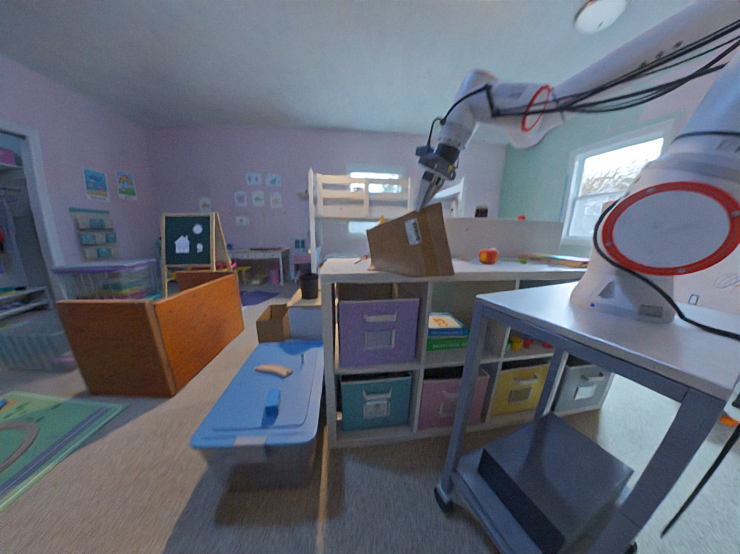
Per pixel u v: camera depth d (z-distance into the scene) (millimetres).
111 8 1165
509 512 432
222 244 1973
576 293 385
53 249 1878
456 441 514
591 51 1581
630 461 680
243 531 525
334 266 731
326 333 660
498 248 1121
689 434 170
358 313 678
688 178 185
